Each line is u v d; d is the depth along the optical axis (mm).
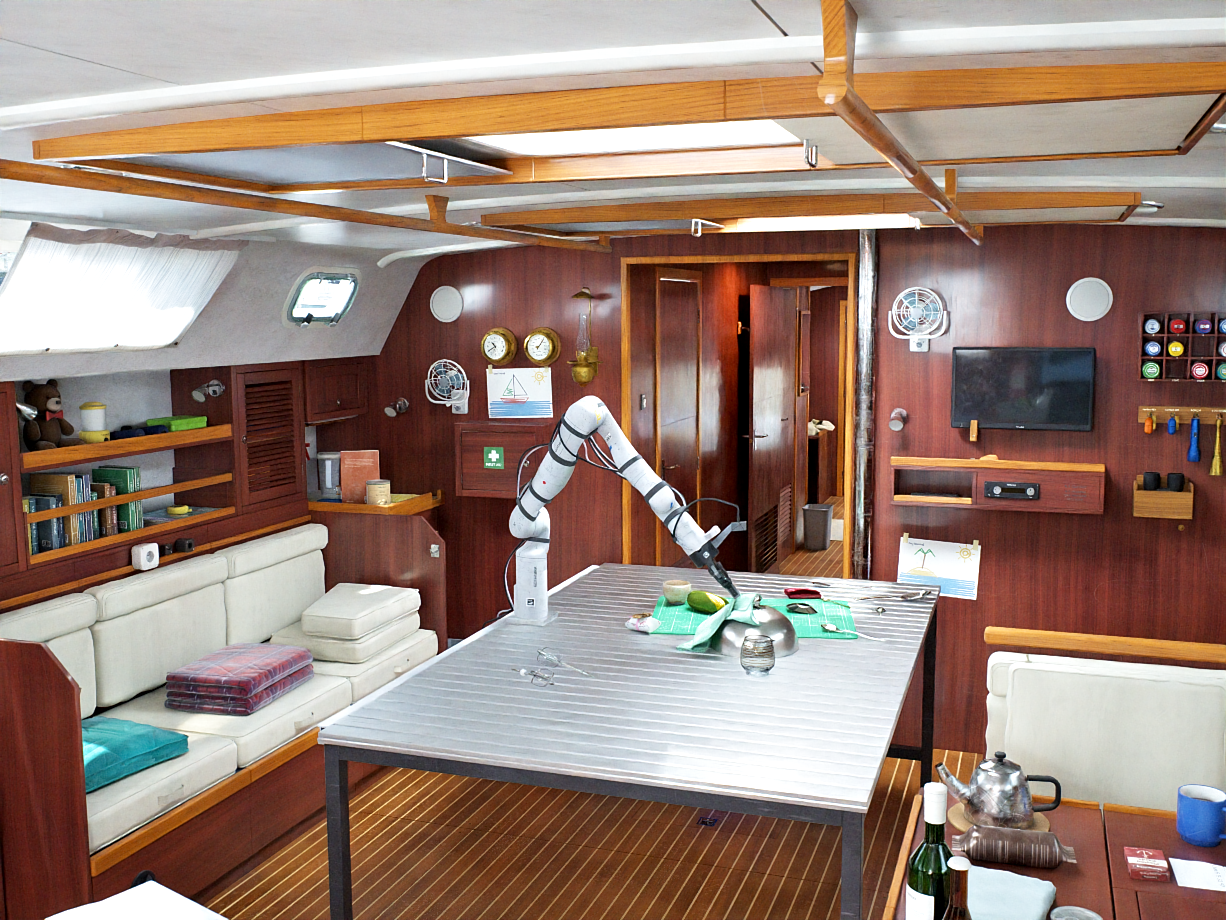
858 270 4523
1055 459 4442
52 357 3528
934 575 4637
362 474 5031
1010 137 1907
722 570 3305
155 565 4033
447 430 5265
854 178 2909
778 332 7274
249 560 4432
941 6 1226
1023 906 1946
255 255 4112
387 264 4874
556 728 2683
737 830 3988
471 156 2440
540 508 3492
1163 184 2712
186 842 3371
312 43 1420
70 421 4098
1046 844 2130
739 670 3107
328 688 4092
